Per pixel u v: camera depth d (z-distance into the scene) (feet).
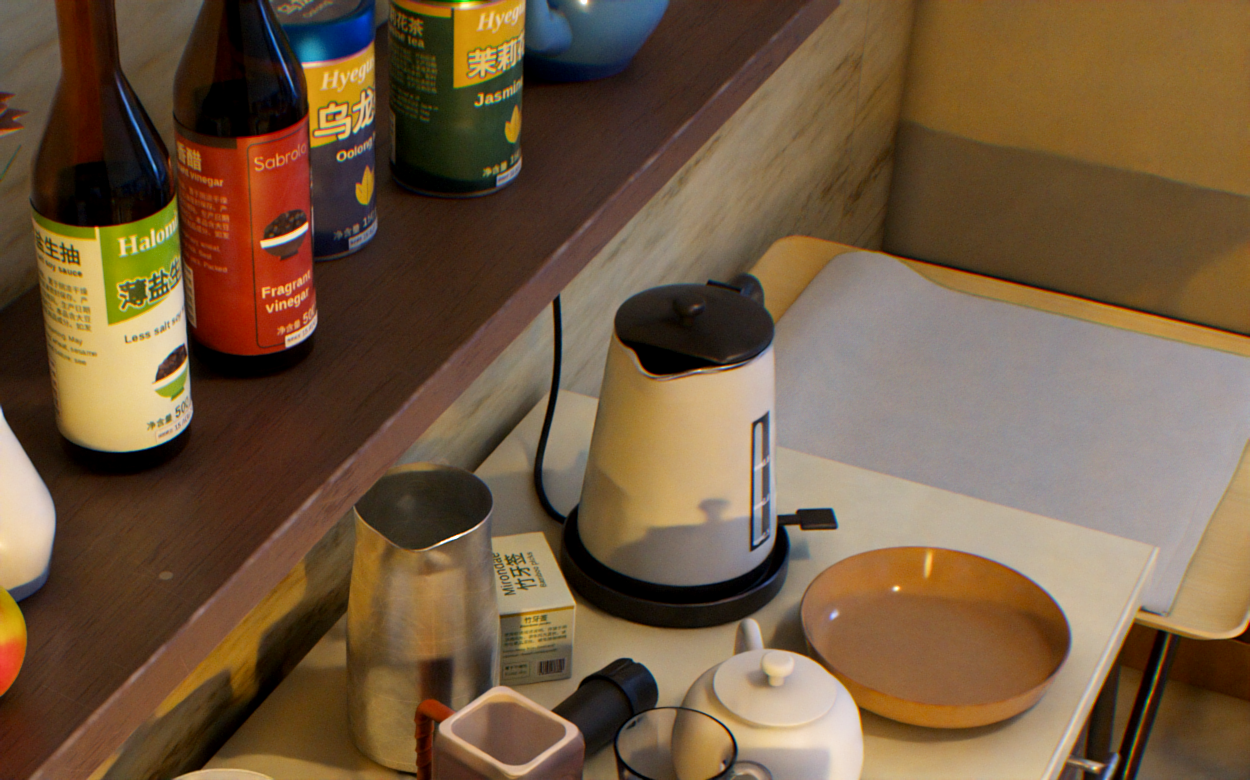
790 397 7.119
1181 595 6.446
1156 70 8.771
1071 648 5.680
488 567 5.117
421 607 5.065
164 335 3.611
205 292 3.880
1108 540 6.030
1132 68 8.813
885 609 5.784
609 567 5.802
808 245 8.020
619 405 5.565
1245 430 7.074
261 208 3.754
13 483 3.362
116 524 3.636
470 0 4.200
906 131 9.432
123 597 3.486
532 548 5.663
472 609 5.115
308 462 3.760
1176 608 6.400
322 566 5.759
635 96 4.810
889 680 5.564
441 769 4.935
